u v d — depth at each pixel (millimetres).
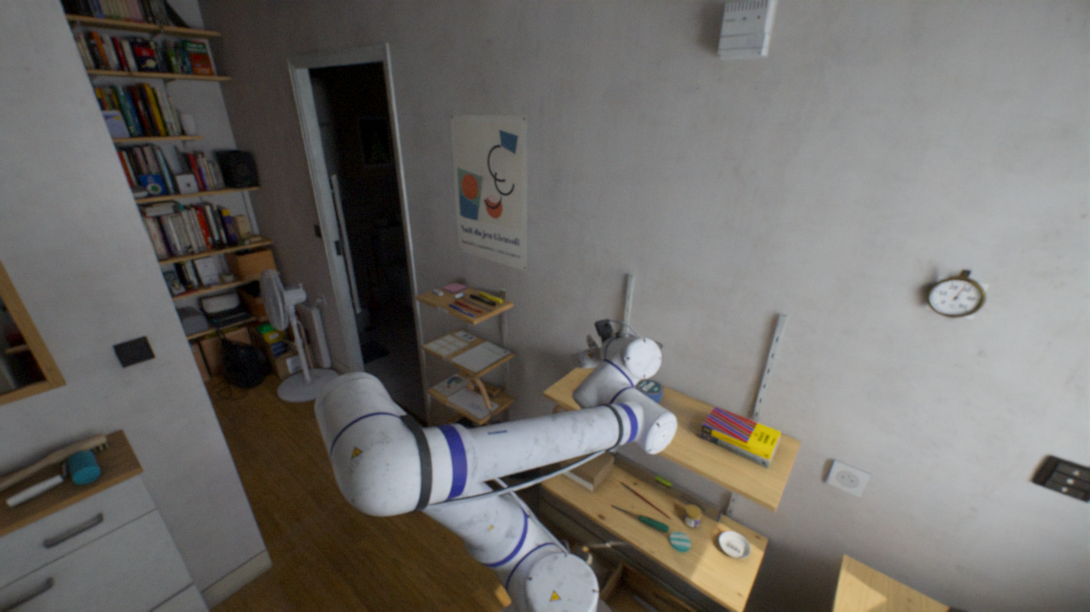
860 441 1123
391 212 4331
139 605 1314
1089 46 711
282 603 1761
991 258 862
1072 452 877
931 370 981
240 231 3258
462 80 1592
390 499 581
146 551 1289
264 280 2670
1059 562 946
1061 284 814
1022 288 848
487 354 1861
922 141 872
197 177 2868
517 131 1505
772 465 1123
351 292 3057
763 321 1182
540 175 1504
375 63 3812
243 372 3001
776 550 1384
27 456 1216
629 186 1306
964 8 782
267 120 2718
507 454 708
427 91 1727
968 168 843
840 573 1144
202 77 2714
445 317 2157
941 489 1043
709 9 1031
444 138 1751
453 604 1766
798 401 1191
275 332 3266
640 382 1391
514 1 1353
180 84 2864
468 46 1525
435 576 1870
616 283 1447
